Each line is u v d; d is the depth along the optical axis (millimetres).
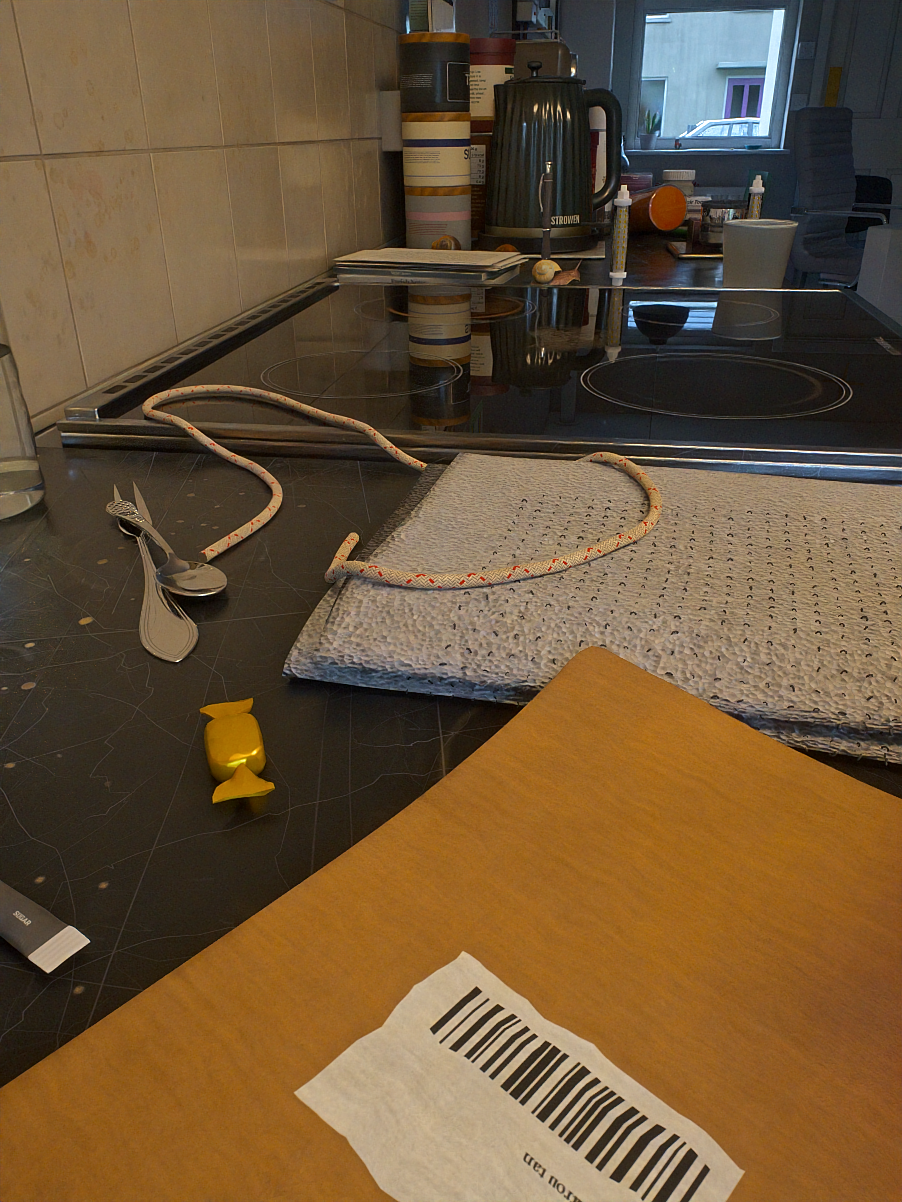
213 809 273
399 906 232
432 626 329
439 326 853
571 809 260
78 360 656
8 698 327
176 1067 193
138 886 245
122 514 465
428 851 249
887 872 236
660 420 574
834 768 287
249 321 847
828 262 4544
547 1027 201
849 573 366
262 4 941
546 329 835
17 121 573
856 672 300
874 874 236
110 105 675
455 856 247
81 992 215
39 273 605
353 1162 175
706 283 1163
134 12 699
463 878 240
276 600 393
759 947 219
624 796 264
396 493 507
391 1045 197
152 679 338
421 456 554
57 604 392
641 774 270
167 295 780
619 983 211
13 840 262
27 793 280
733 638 318
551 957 218
